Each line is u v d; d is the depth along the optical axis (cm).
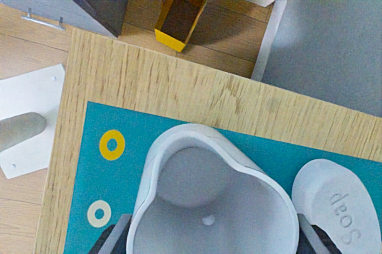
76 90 16.0
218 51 104.7
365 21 53.3
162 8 74.7
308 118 18.6
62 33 95.2
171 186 17.8
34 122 92.0
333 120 19.0
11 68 95.5
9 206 107.2
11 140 77.4
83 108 16.3
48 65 97.0
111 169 17.4
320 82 63.1
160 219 14.9
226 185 18.2
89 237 18.3
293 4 89.0
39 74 96.2
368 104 47.3
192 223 16.1
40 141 101.8
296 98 18.1
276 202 10.9
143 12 97.5
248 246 12.6
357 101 50.1
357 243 18.1
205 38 102.8
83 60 15.6
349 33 57.2
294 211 9.5
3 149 75.1
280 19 96.4
